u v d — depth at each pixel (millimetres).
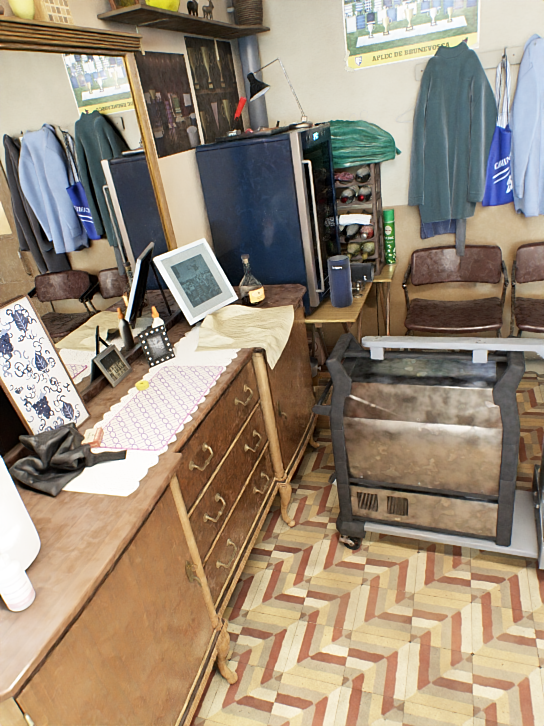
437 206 2880
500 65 2616
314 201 2311
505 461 1720
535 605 1811
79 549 1081
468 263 3068
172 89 2267
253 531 1951
